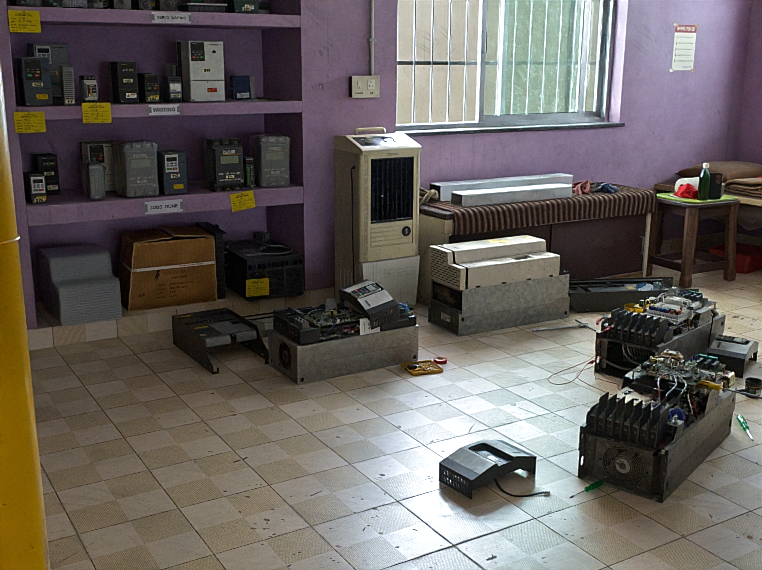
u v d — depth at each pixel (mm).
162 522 2675
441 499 2825
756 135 6381
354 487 2900
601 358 3976
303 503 2794
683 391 2931
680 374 3107
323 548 2540
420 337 4448
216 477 2962
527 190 5047
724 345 3993
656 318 3812
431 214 4805
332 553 2515
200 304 4640
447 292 4550
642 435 2847
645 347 3810
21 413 1748
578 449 2959
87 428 3341
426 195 4966
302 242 4873
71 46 4484
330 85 4725
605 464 2927
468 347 4301
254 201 4642
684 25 5983
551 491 2882
